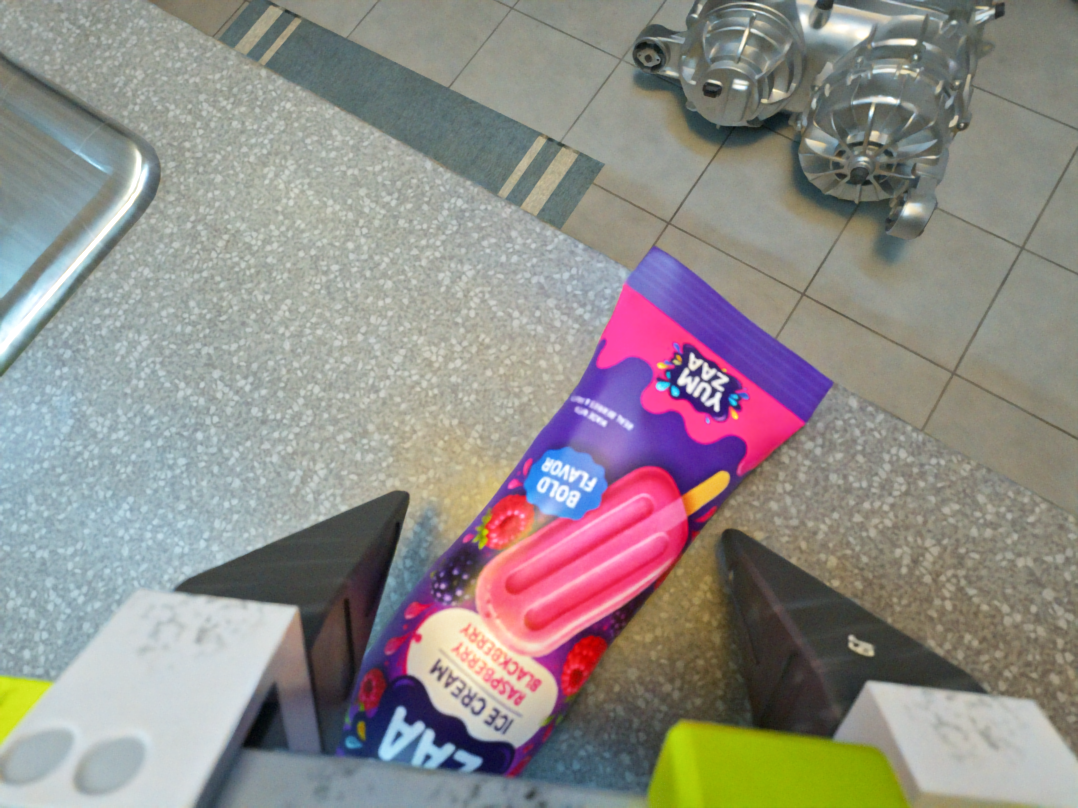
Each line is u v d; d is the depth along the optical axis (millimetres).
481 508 161
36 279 188
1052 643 142
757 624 117
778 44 995
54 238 193
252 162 197
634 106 1257
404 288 180
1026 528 149
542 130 1262
